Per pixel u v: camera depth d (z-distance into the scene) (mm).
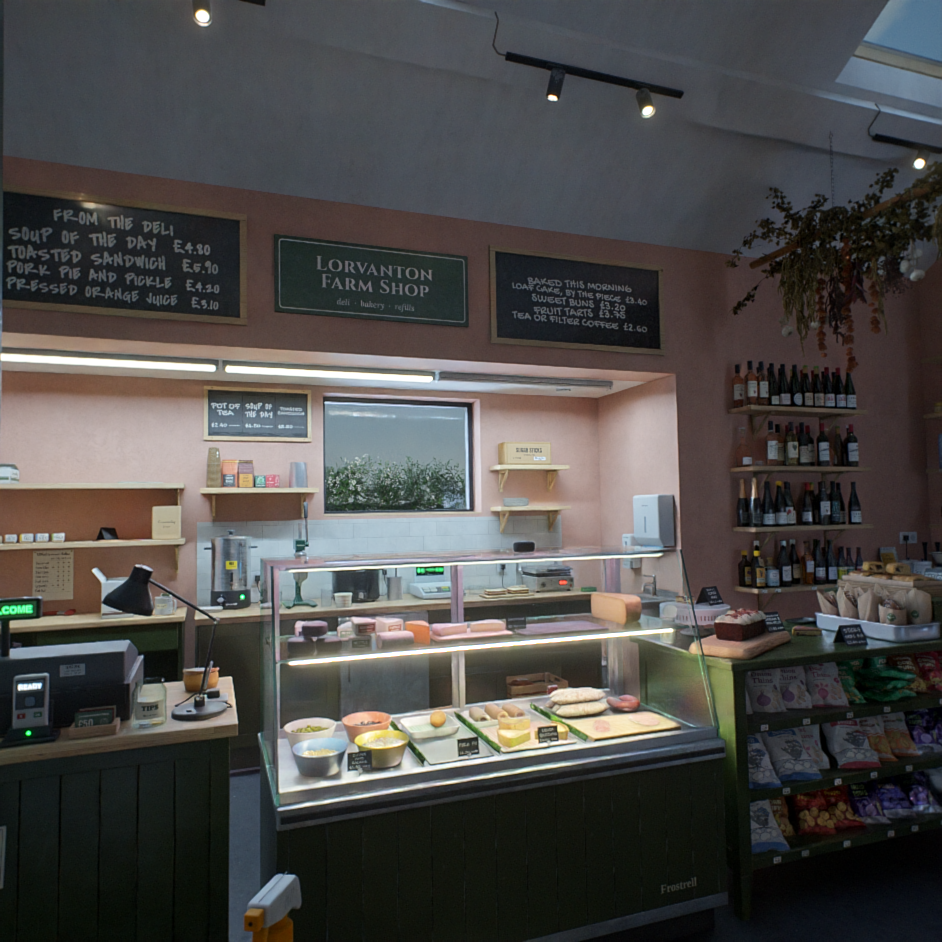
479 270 4223
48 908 1800
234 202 3757
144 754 1885
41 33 3033
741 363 4861
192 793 1926
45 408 4284
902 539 5277
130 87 3269
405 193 3990
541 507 5165
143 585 1990
